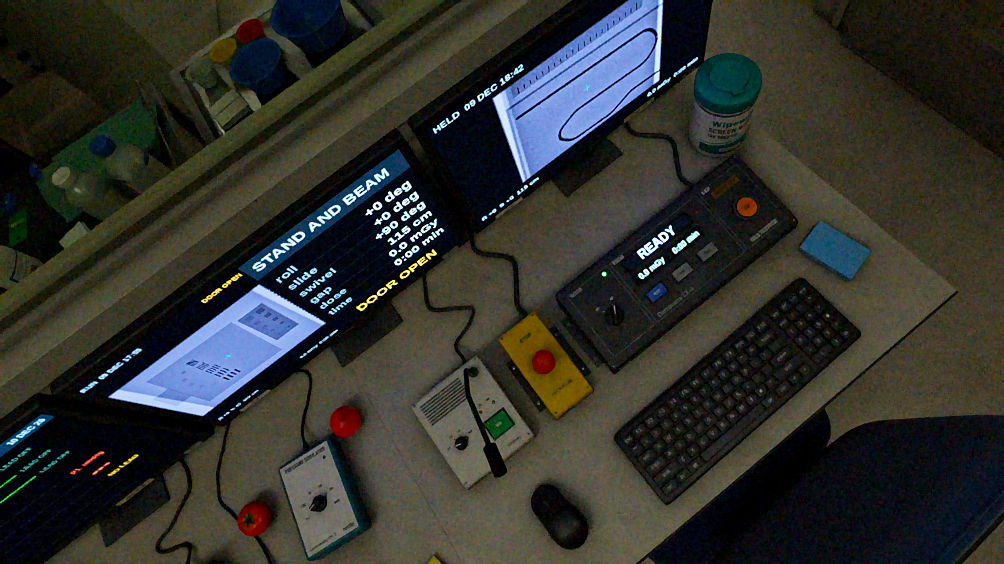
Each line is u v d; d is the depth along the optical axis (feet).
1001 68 5.156
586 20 2.596
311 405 3.633
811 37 6.750
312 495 3.250
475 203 3.153
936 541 1.808
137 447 2.899
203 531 3.454
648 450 3.043
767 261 3.383
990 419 2.104
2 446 2.324
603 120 3.329
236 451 3.615
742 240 3.346
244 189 3.115
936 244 5.522
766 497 3.581
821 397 3.033
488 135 2.783
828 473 2.836
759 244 3.332
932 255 5.490
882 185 5.867
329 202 2.454
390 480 3.342
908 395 5.064
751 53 6.837
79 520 3.064
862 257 3.224
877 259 3.252
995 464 1.873
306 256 2.620
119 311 3.065
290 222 2.403
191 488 3.580
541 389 3.241
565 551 3.003
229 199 3.110
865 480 2.457
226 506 3.486
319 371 3.715
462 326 3.630
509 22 3.257
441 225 3.109
